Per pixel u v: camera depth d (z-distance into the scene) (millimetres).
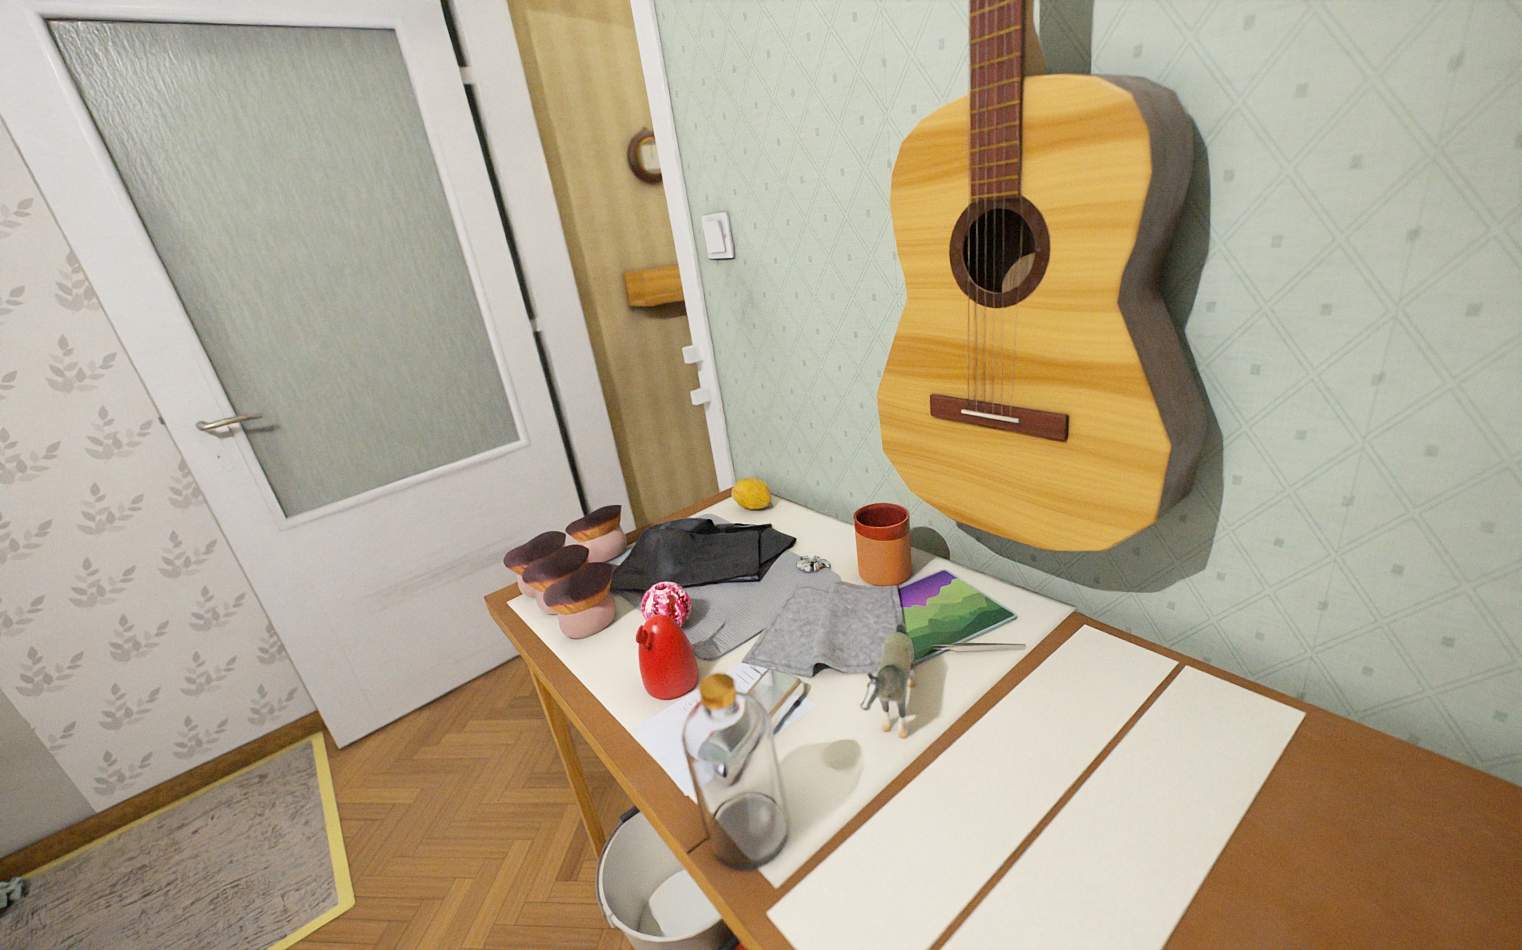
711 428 1466
